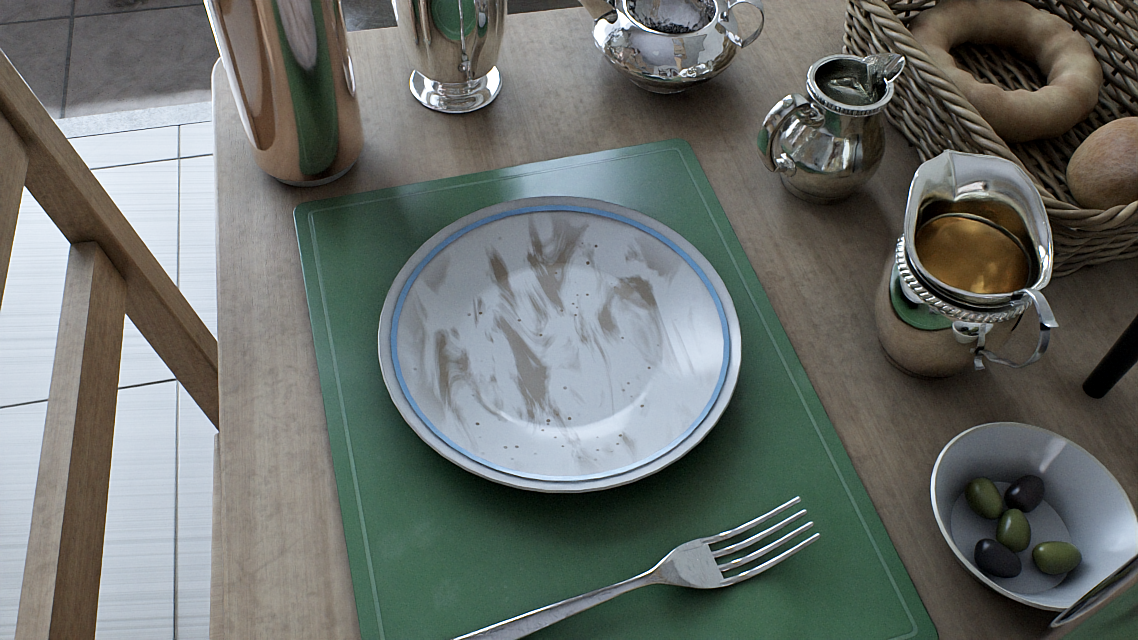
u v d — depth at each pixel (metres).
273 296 0.547
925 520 0.481
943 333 0.480
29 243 1.527
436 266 0.539
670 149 0.621
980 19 0.671
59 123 1.686
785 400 0.512
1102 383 0.517
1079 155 0.594
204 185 1.616
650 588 0.448
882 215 0.603
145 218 1.567
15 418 1.342
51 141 0.572
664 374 0.511
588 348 0.521
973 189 0.492
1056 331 0.554
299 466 0.485
